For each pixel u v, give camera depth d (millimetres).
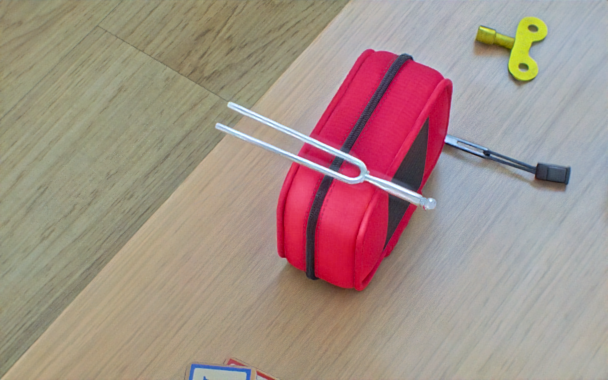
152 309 886
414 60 982
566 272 900
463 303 889
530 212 922
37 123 1551
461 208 923
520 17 1001
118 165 1524
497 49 987
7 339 1421
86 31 1614
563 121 957
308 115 959
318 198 830
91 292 892
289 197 839
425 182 924
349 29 996
